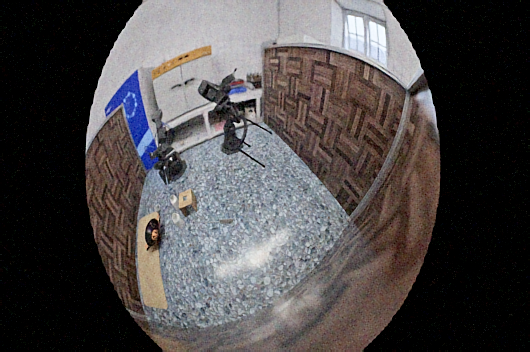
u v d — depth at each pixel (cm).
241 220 57.5
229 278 38.6
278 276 39.9
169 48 109.9
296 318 10.8
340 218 55.1
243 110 251.8
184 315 20.5
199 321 21.3
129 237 28.3
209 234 51.2
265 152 93.1
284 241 50.4
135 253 28.4
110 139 20.3
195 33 125.0
